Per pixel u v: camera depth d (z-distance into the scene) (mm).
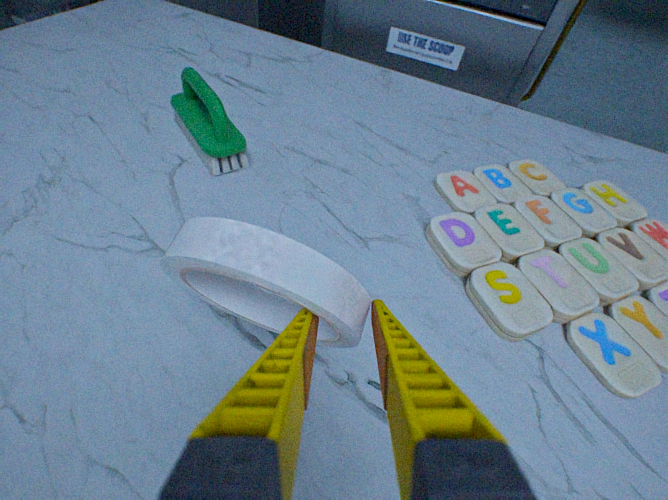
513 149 578
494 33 722
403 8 746
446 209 457
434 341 331
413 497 71
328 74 666
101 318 303
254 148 487
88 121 477
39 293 310
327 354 309
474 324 349
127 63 592
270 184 443
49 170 408
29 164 410
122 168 426
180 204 401
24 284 314
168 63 611
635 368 331
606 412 308
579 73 1242
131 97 528
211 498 61
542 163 561
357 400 287
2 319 291
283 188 441
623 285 385
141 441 249
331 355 309
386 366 112
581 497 263
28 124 456
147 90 546
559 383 320
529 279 372
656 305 385
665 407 319
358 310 149
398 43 795
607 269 398
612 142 640
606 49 1171
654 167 601
